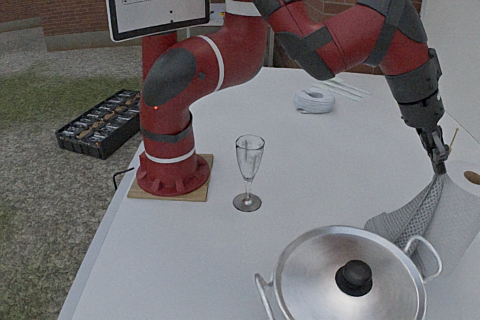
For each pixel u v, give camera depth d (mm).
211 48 641
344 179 897
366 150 1030
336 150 1026
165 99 654
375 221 694
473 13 1071
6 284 1368
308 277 459
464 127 1197
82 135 2352
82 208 1871
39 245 1603
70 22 4966
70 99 3303
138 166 941
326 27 436
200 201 813
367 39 416
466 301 544
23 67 4530
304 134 1111
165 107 673
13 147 2468
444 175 533
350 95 1431
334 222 754
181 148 788
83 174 2162
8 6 7619
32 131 2702
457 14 1184
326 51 438
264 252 680
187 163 824
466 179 518
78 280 605
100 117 2602
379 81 1624
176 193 810
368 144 1063
